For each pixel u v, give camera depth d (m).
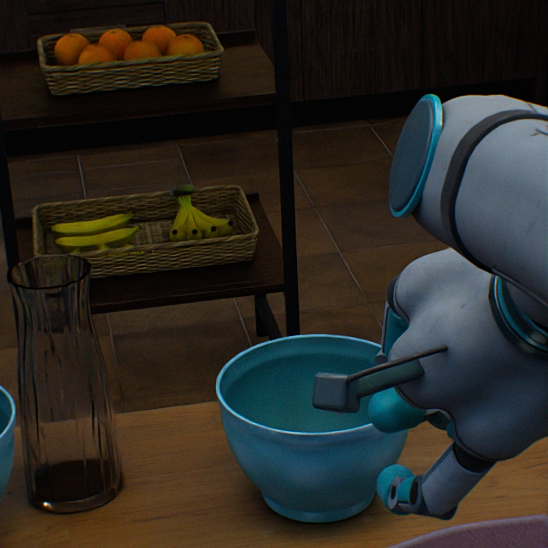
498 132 0.534
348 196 4.236
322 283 3.713
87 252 2.947
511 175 0.496
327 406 0.698
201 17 4.532
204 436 1.305
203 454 1.277
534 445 1.267
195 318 3.566
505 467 1.237
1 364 3.395
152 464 1.267
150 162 4.565
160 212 3.301
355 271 3.769
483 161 0.527
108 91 2.821
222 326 3.520
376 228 4.016
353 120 4.831
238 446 1.144
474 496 1.200
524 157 0.496
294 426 1.251
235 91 2.786
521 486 1.210
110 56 2.823
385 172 4.396
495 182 0.508
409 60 4.716
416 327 0.733
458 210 0.540
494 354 0.708
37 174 4.513
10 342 3.494
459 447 0.751
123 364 3.368
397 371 0.719
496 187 0.506
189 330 3.509
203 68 2.819
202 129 4.748
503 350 0.705
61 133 4.667
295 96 4.696
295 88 4.684
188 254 3.069
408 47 4.697
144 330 3.520
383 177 4.360
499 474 1.228
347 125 4.796
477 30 4.716
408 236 3.957
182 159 4.581
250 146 4.656
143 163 4.559
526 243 0.467
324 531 1.165
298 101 4.705
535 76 4.820
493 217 0.502
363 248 3.898
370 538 1.154
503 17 4.714
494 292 0.698
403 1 4.630
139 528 1.180
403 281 0.755
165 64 2.800
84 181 4.441
